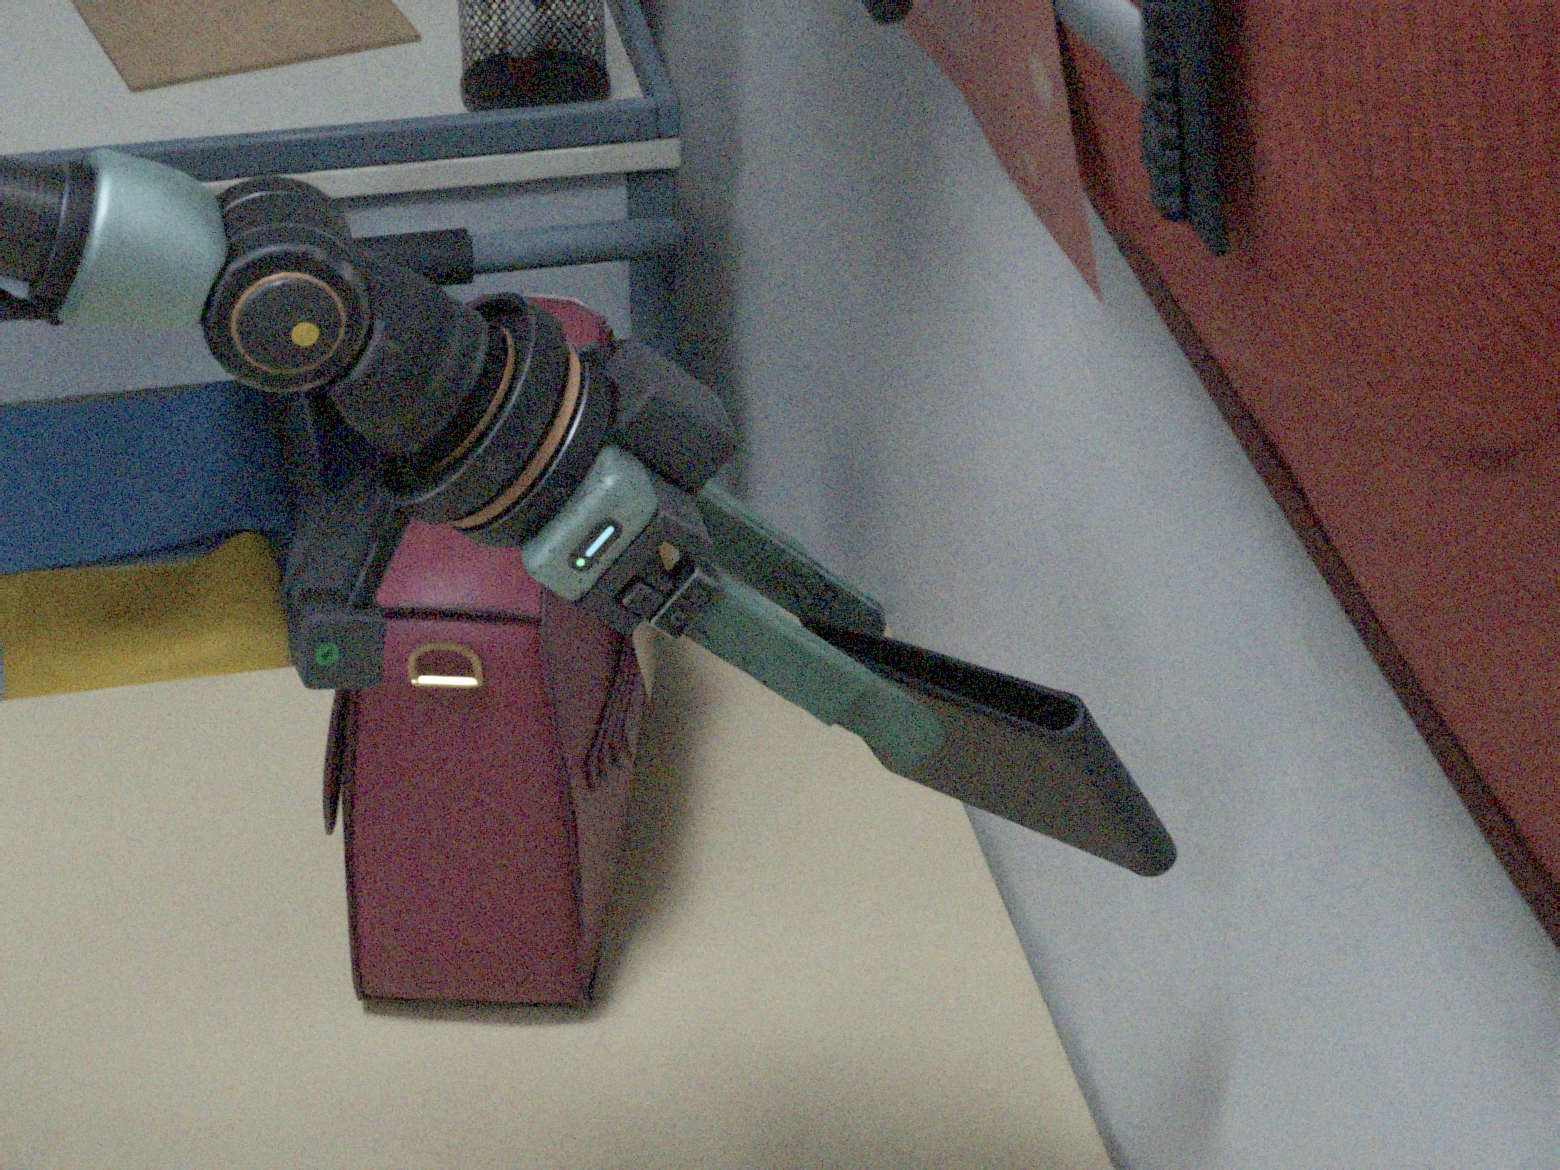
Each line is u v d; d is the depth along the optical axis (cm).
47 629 200.8
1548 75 22.9
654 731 145.3
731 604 94.5
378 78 183.0
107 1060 127.5
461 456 97.2
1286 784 99.9
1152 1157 120.4
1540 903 29.5
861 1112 124.9
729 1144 123.5
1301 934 100.1
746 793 141.6
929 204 138.4
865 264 152.9
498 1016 129.6
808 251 166.4
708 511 100.7
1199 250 26.0
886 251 148.0
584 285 180.9
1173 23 24.0
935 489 143.6
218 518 209.3
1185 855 111.6
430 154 174.1
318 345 88.5
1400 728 89.5
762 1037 128.5
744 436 192.8
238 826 139.7
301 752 144.1
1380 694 90.8
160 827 139.7
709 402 95.7
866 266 152.7
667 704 147.0
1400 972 91.8
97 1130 124.2
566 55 183.6
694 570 93.6
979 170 129.1
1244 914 105.7
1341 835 95.4
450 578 119.7
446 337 90.6
